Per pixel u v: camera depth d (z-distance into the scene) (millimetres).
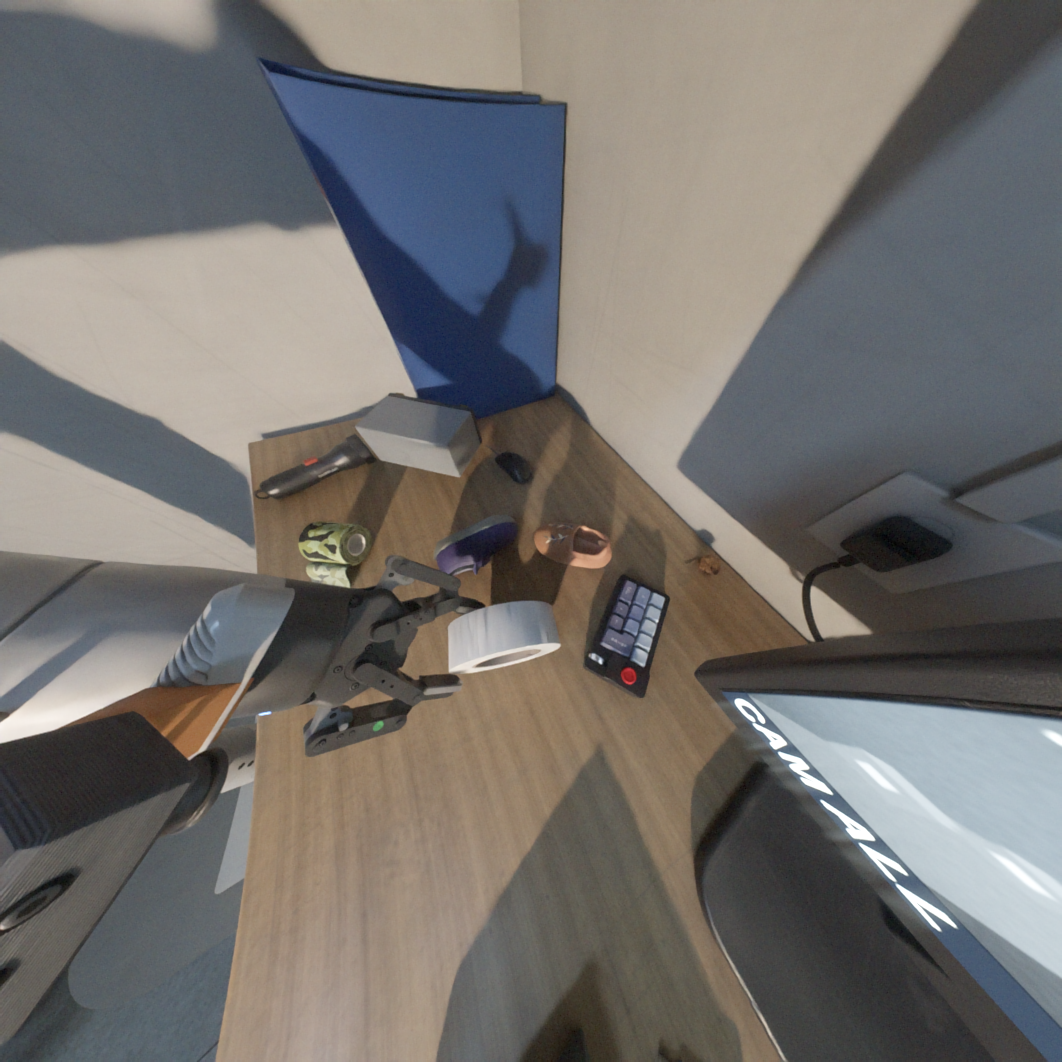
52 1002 691
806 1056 207
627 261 347
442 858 243
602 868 243
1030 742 83
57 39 293
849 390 229
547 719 293
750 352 272
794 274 231
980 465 199
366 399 550
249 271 389
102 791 63
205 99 320
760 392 278
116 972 508
